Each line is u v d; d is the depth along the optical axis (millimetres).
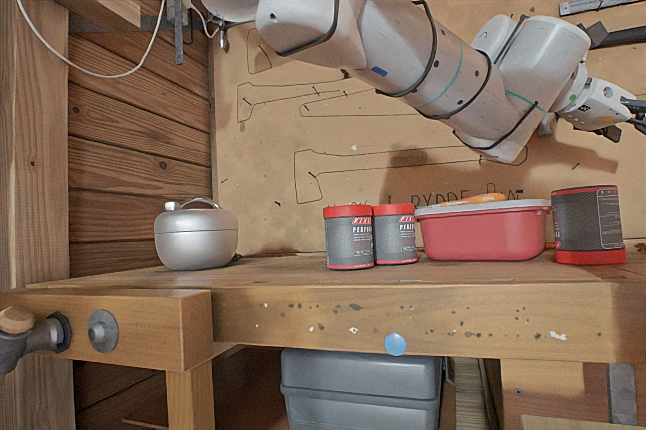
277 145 1176
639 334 297
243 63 1233
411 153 1027
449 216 552
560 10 896
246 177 1213
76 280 605
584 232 423
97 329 388
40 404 609
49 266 645
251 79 1220
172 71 1127
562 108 635
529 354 326
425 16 403
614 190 421
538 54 503
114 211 895
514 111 520
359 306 382
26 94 627
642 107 611
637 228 835
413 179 1022
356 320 383
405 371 421
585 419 396
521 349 328
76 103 816
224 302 441
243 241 1208
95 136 858
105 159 880
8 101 613
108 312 398
